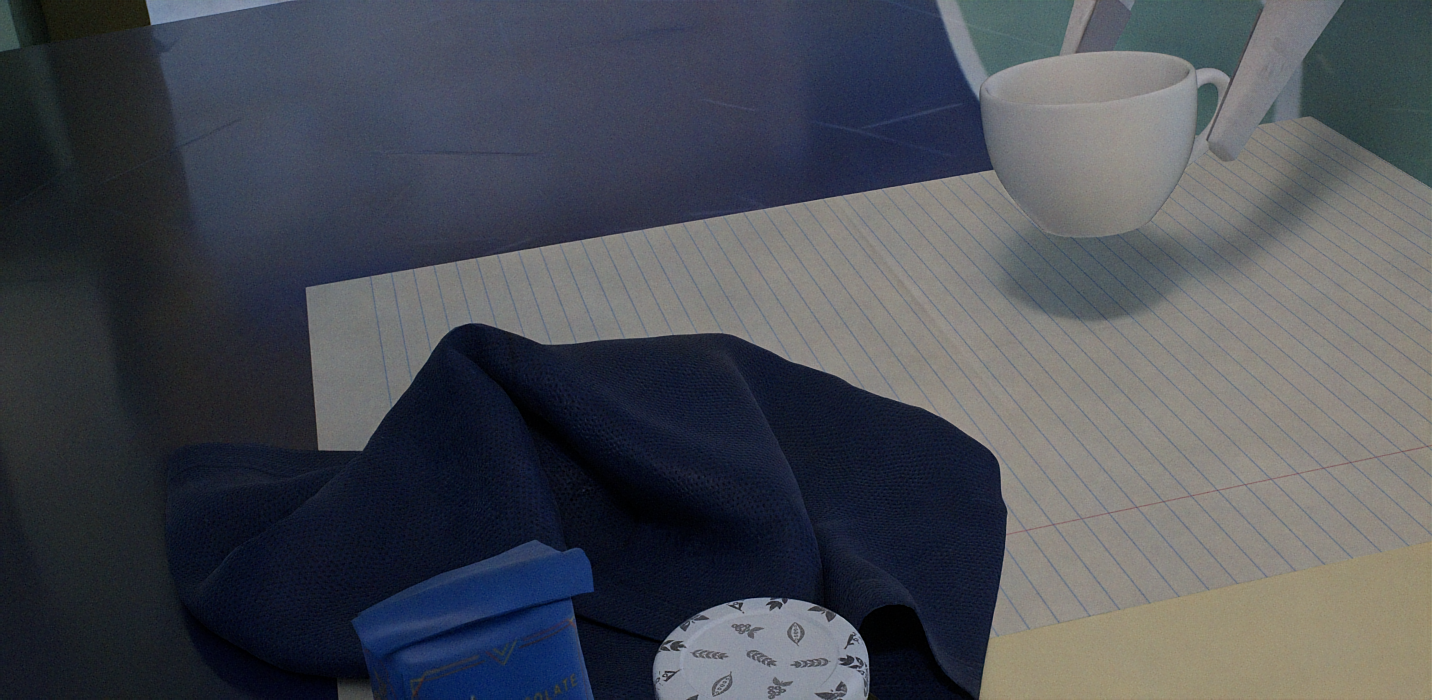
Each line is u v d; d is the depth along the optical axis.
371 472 0.493
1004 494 0.514
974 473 0.514
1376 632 0.444
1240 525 0.490
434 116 0.853
